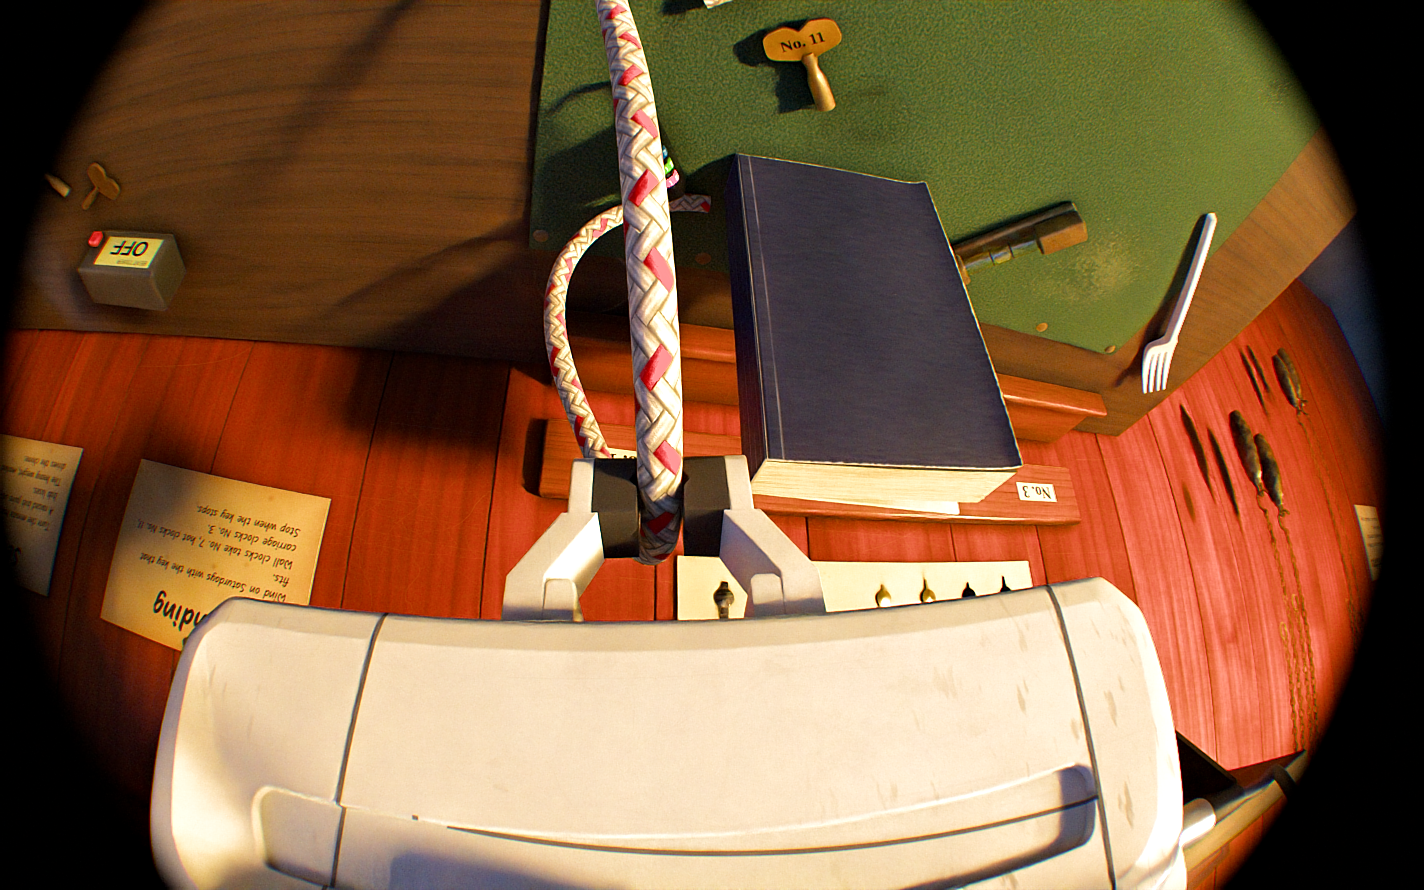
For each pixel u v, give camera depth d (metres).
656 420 0.127
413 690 0.091
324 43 0.225
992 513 0.506
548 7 0.232
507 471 0.445
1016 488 0.526
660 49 0.254
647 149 0.126
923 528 0.500
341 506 0.400
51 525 0.301
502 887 0.071
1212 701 0.473
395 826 0.076
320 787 0.076
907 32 0.239
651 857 0.077
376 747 0.083
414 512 0.412
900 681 0.095
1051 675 0.094
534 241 0.362
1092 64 0.235
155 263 0.293
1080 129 0.274
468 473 0.436
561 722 0.090
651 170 0.125
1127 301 0.399
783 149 0.307
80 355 0.379
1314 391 0.964
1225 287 0.373
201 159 0.266
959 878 0.072
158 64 0.198
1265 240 0.319
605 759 0.086
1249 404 0.783
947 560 0.490
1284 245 0.317
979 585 0.481
